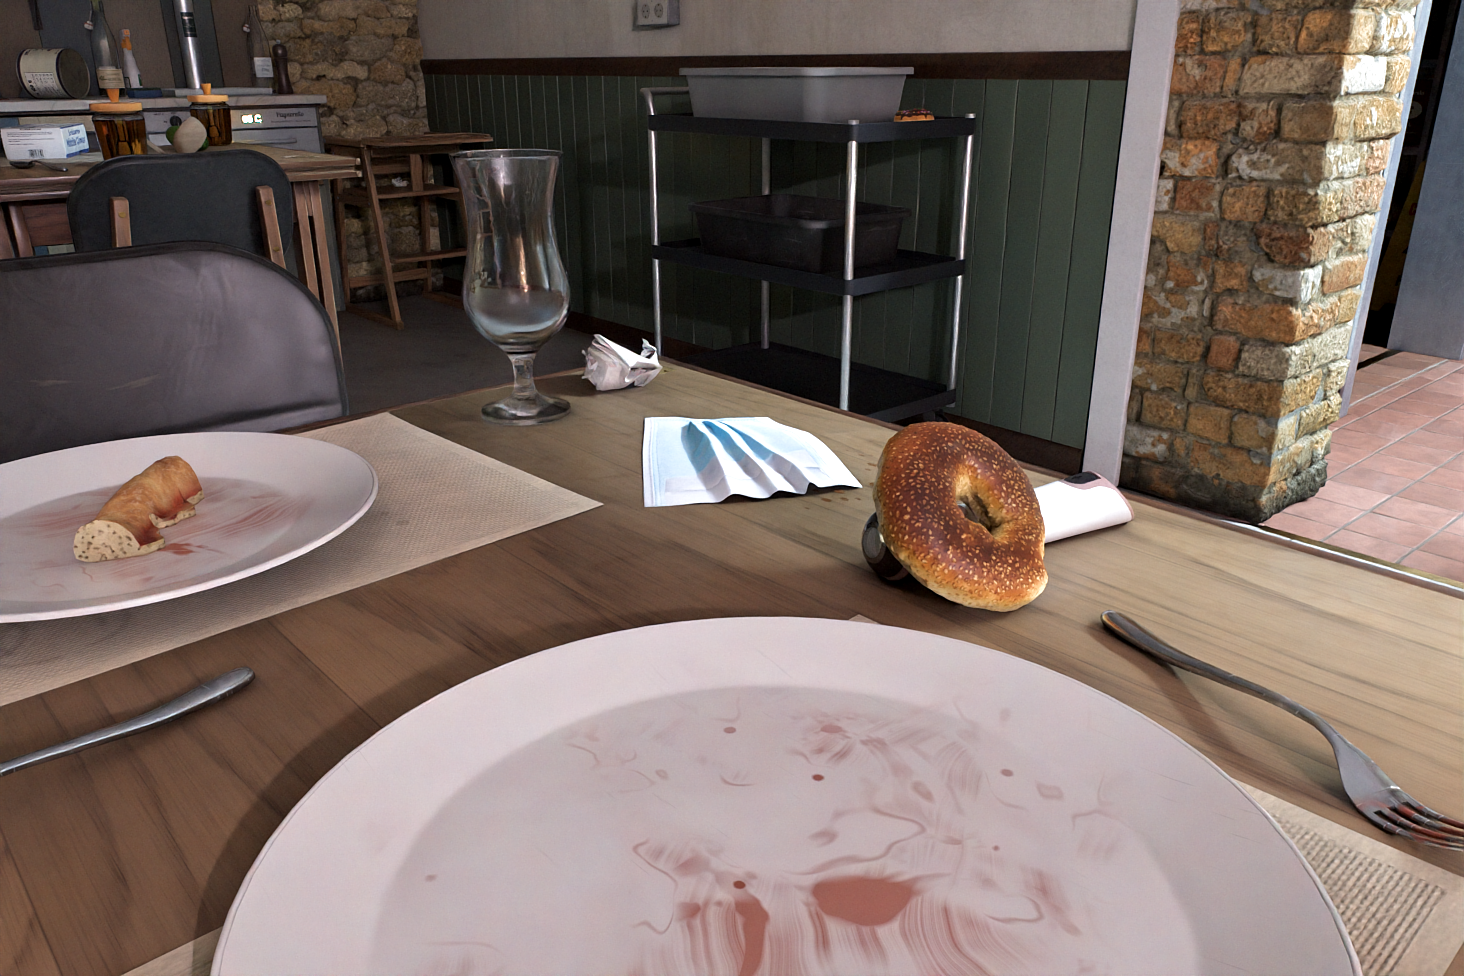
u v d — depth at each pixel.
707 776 0.409
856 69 2.678
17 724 0.458
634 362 0.906
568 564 0.602
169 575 0.572
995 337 2.969
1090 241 2.691
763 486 0.700
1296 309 2.397
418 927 0.338
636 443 0.793
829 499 0.689
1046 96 2.684
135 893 0.364
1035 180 2.763
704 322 3.873
